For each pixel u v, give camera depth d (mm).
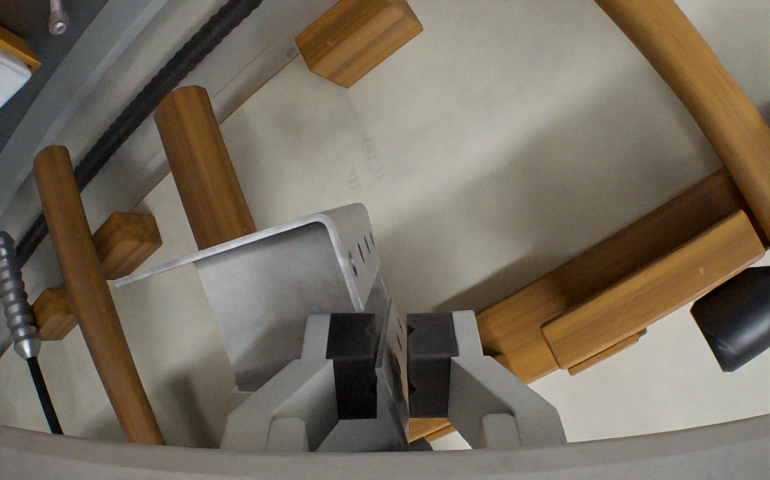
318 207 335
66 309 430
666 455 79
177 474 78
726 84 187
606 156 258
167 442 393
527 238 275
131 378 330
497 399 104
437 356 115
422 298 300
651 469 77
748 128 183
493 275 283
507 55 284
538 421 97
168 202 400
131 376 331
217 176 305
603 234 258
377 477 79
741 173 186
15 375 522
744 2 225
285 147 350
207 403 373
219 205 299
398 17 287
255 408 101
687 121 240
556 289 254
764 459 75
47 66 479
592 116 262
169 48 447
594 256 246
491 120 287
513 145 281
